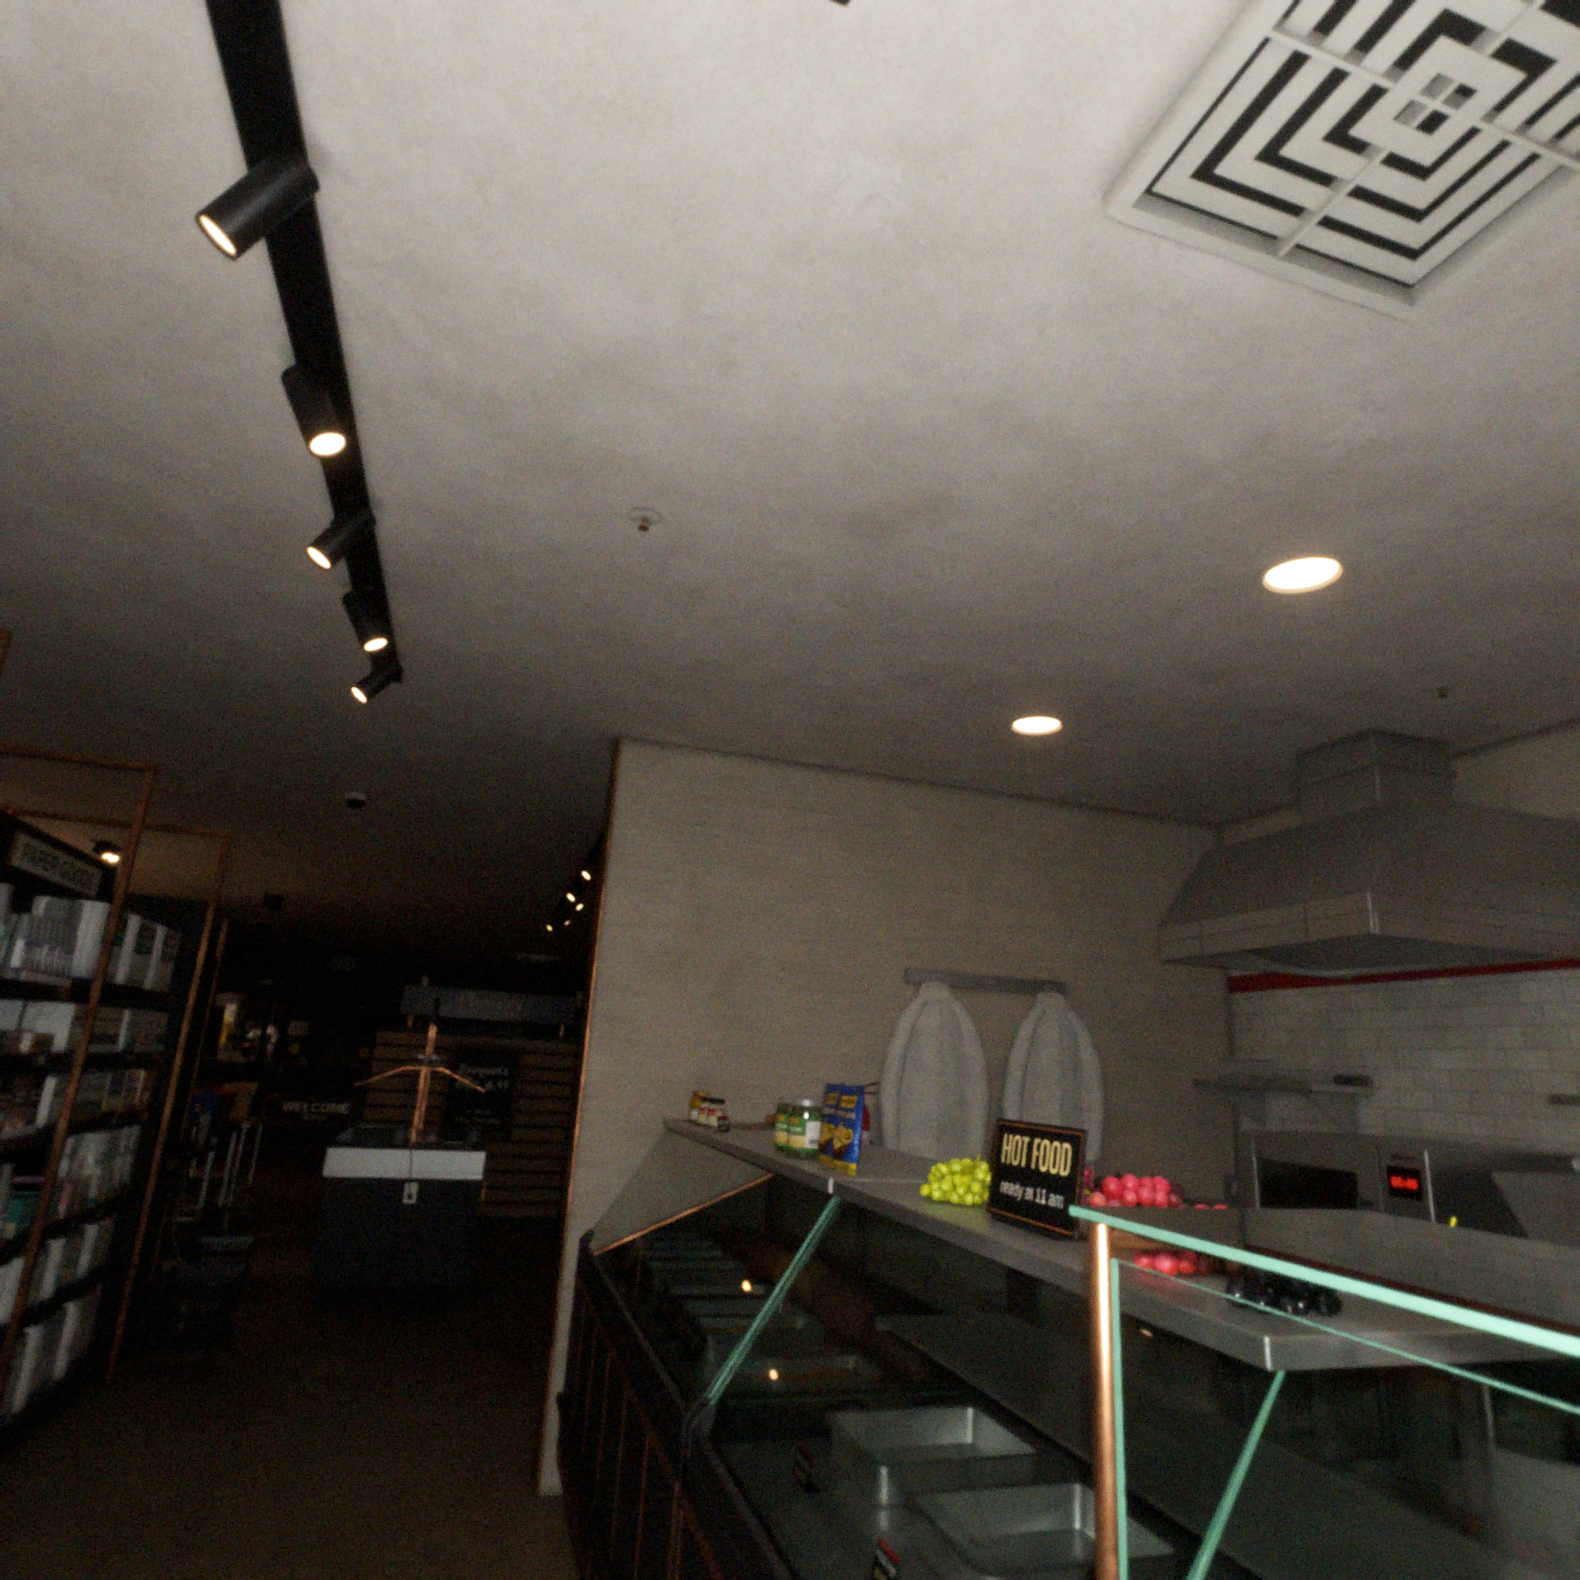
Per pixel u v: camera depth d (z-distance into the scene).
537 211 1.582
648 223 1.592
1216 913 3.619
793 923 4.200
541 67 1.350
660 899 4.048
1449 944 3.356
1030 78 1.327
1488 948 3.108
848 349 1.846
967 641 3.059
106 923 3.683
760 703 3.684
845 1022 4.164
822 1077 4.076
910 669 3.296
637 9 1.268
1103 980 4.602
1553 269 1.583
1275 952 3.936
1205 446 2.067
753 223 1.581
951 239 1.590
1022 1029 4.290
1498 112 1.332
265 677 3.704
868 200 1.528
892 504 2.343
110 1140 4.051
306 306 1.811
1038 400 1.956
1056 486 2.235
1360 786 3.617
